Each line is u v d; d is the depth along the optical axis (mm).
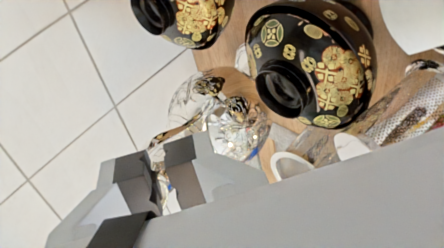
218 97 463
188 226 82
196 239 78
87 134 561
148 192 122
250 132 472
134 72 582
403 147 86
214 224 80
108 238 81
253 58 381
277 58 354
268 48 357
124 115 598
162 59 612
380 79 429
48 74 484
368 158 86
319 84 342
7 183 493
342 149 354
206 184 119
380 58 412
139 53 576
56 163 539
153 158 469
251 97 476
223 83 473
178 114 479
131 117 609
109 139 593
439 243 63
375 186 78
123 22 537
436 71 333
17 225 525
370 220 71
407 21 240
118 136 604
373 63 343
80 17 488
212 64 636
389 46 394
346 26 330
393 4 245
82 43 504
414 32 240
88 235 99
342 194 78
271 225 76
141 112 620
